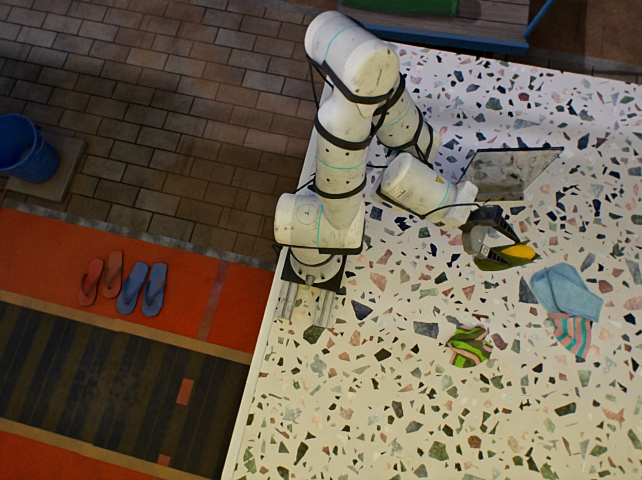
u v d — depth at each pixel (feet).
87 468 6.866
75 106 8.444
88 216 7.884
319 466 4.506
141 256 7.667
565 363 4.653
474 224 3.640
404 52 5.647
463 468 4.448
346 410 4.626
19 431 7.036
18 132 7.681
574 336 4.711
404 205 3.727
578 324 4.733
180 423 6.969
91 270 7.592
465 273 4.927
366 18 7.699
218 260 7.595
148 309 7.388
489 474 4.426
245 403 4.693
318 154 3.158
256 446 4.576
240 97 8.348
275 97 8.318
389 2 7.757
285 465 4.521
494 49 7.563
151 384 7.132
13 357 7.327
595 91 5.406
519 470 4.424
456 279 4.914
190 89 8.434
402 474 4.457
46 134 8.158
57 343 7.354
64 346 7.338
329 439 4.564
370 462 4.496
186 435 6.922
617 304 4.779
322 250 3.660
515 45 7.412
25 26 8.943
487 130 5.338
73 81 8.581
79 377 7.205
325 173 3.188
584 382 4.600
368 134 3.033
